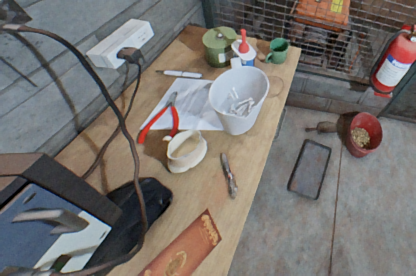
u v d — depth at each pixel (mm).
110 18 722
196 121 834
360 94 1569
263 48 1099
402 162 1679
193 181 736
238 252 1221
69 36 642
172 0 939
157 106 840
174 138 715
